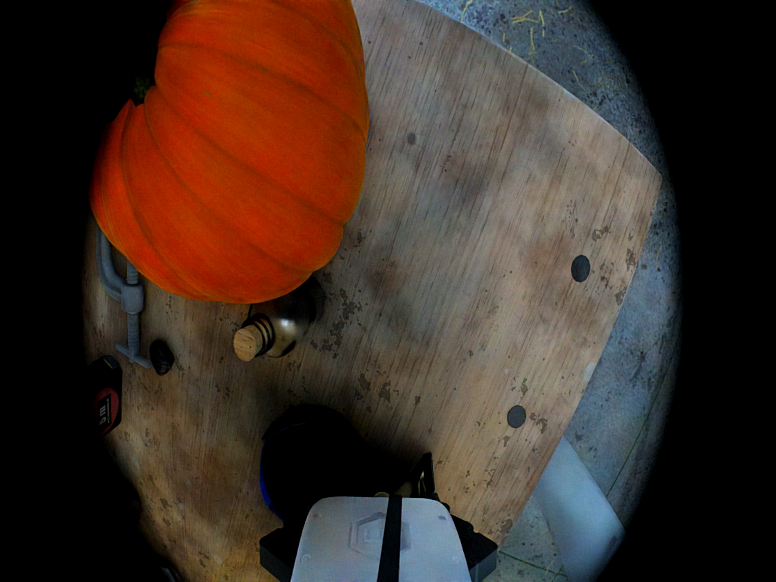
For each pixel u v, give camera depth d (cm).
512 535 125.6
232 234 10.8
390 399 25.9
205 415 28.6
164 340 27.8
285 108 9.7
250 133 9.2
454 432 25.7
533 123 21.1
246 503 29.8
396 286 24.3
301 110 10.1
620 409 110.9
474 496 26.6
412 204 23.1
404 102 22.0
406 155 22.6
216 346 27.1
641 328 104.8
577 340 23.3
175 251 10.4
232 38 8.1
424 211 23.1
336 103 11.6
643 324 104.5
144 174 8.8
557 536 45.8
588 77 93.4
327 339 25.7
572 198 21.6
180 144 8.5
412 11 20.8
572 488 47.8
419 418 25.9
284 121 9.8
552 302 23.0
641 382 108.0
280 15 8.9
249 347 15.4
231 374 27.4
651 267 100.7
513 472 25.8
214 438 28.9
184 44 7.9
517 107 21.1
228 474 29.5
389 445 26.6
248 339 15.4
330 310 25.2
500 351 24.2
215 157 9.1
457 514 27.1
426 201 23.0
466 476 26.3
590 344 23.2
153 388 29.0
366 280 24.5
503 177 22.0
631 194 20.9
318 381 26.4
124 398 30.0
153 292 27.1
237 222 10.5
